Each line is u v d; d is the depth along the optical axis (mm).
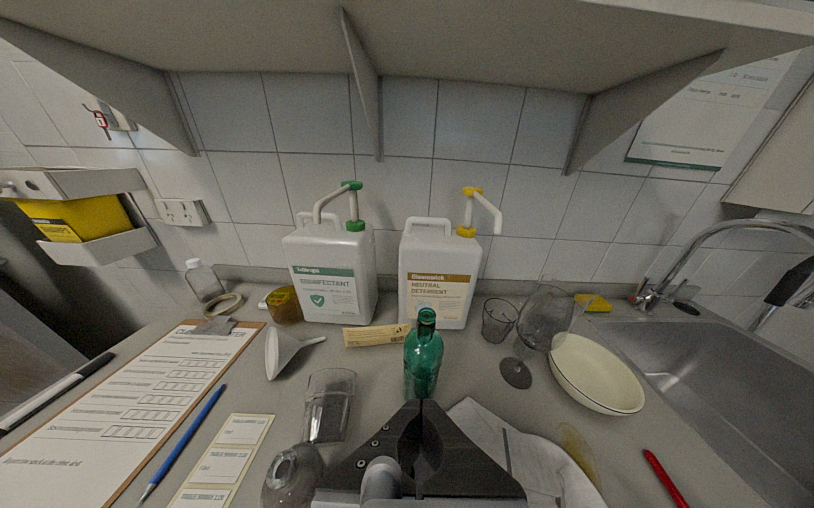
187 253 584
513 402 340
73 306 708
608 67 278
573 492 236
